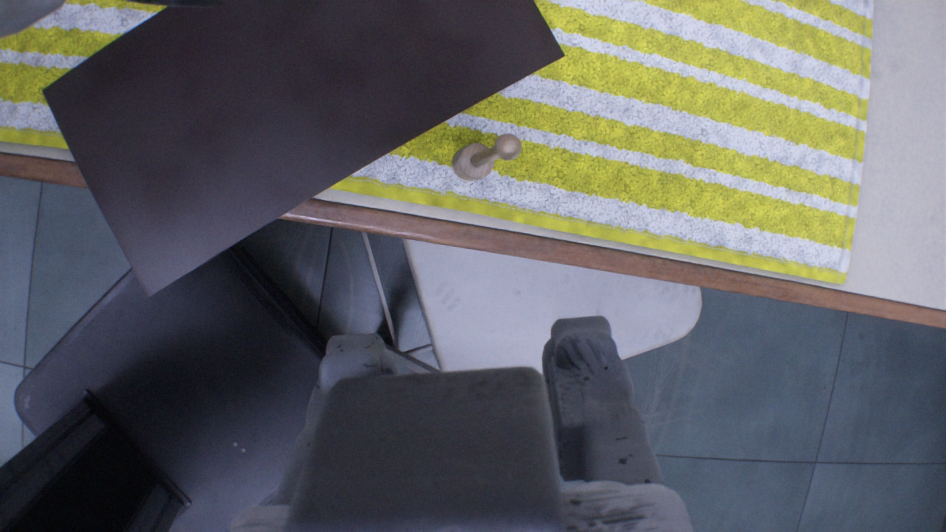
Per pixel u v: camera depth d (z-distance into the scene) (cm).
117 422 100.2
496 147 32.8
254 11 38.6
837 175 48.3
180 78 38.1
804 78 47.3
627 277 70.7
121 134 37.7
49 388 97.8
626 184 45.3
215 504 103.9
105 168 37.7
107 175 37.7
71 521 72.1
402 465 8.5
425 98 40.8
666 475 144.7
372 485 8.2
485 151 36.9
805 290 48.9
